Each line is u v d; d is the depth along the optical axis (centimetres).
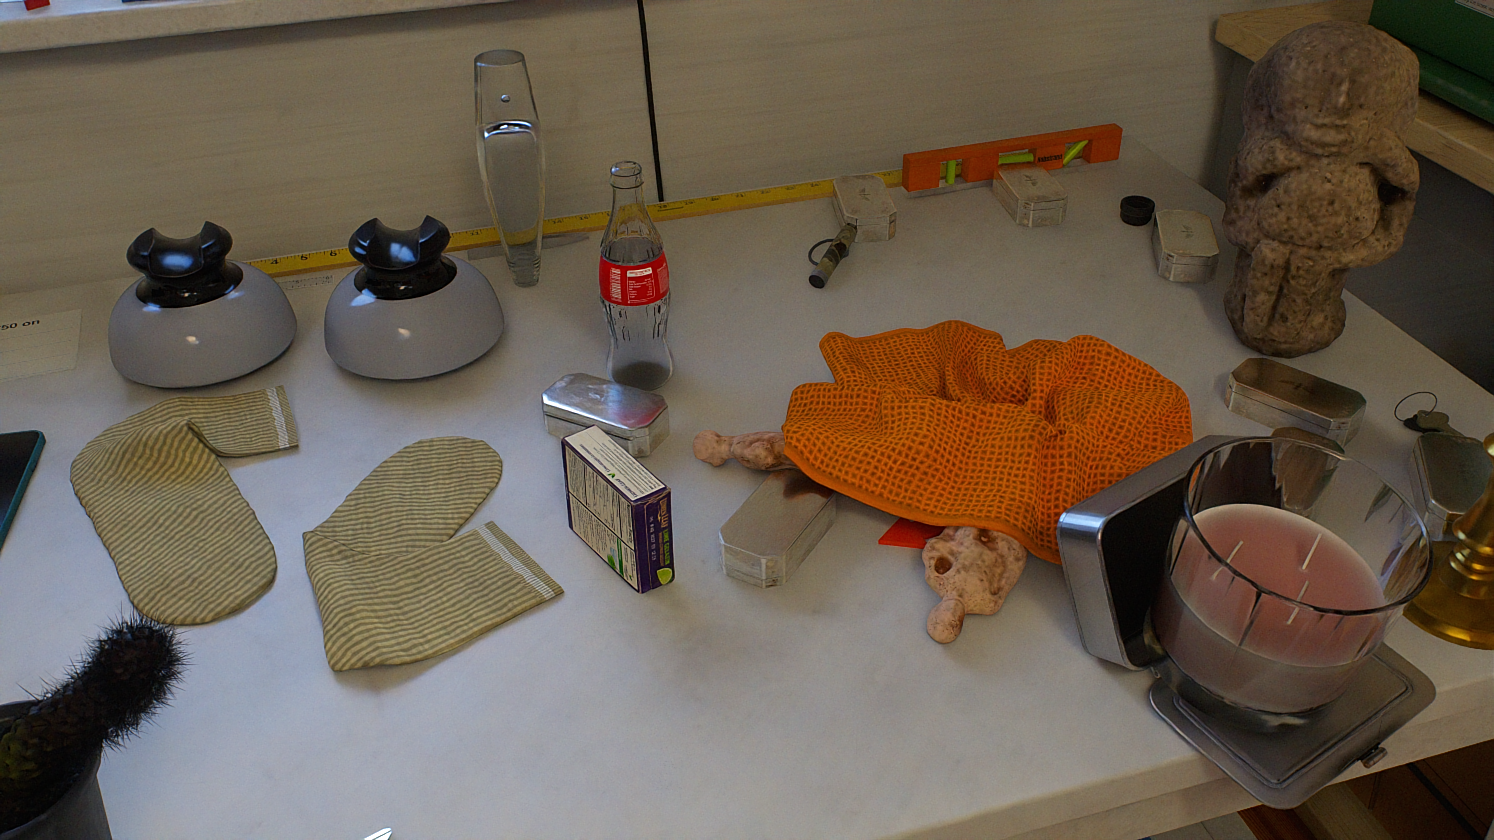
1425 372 102.2
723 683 76.2
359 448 95.6
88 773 61.2
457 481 91.5
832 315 110.4
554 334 108.4
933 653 78.0
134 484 91.7
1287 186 94.8
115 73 110.1
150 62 110.4
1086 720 73.6
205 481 91.9
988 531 82.8
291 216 121.0
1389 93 90.1
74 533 88.1
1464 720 82.5
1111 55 137.5
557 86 121.8
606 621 80.5
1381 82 89.6
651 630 79.9
